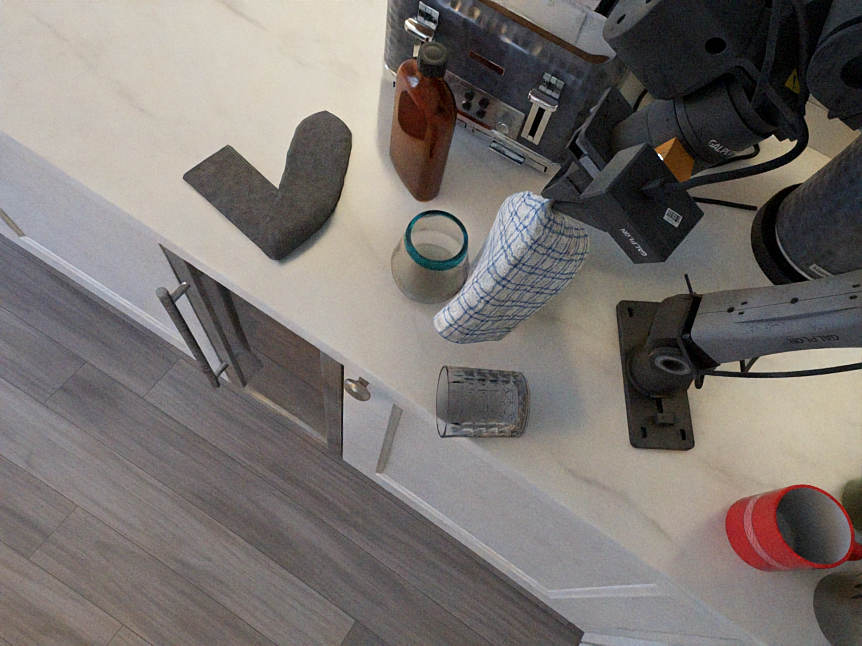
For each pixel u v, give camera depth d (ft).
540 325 2.847
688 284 2.409
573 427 2.705
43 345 5.501
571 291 2.927
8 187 4.019
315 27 3.234
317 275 2.786
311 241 2.838
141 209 2.781
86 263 4.576
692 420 2.788
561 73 2.617
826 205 2.760
